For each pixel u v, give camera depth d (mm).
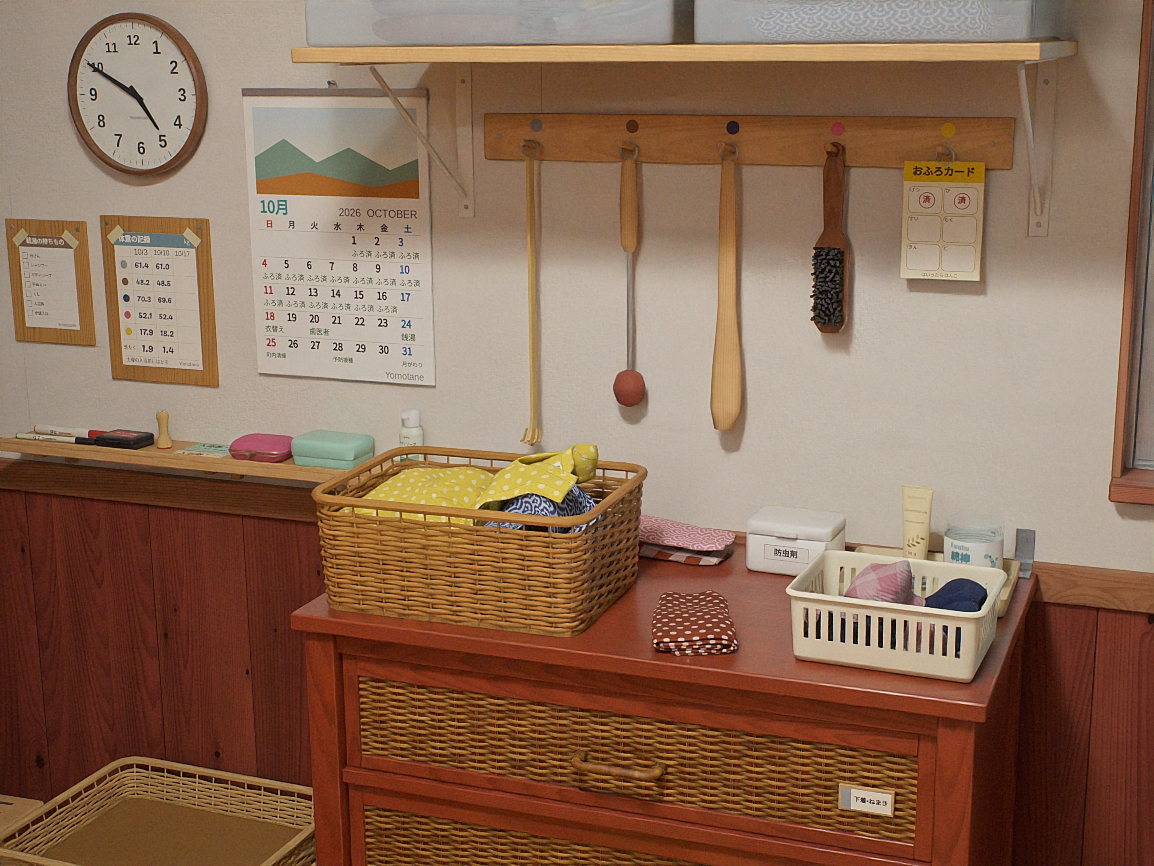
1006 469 2180
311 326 2503
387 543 2002
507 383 2416
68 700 2842
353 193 2428
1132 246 2056
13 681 2878
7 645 2864
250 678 2692
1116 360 2099
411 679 2040
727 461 2319
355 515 2008
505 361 2409
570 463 2055
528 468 2017
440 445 2478
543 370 2390
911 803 1843
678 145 2227
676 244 2276
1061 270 2099
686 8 1955
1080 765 2224
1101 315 2093
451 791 2044
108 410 2686
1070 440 2142
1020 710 2237
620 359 2343
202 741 2756
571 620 1951
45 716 2870
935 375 2186
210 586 2680
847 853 1870
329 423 2540
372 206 2421
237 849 2604
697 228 2260
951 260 2112
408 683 2052
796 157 2173
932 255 2119
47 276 2662
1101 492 2142
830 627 1861
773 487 2303
